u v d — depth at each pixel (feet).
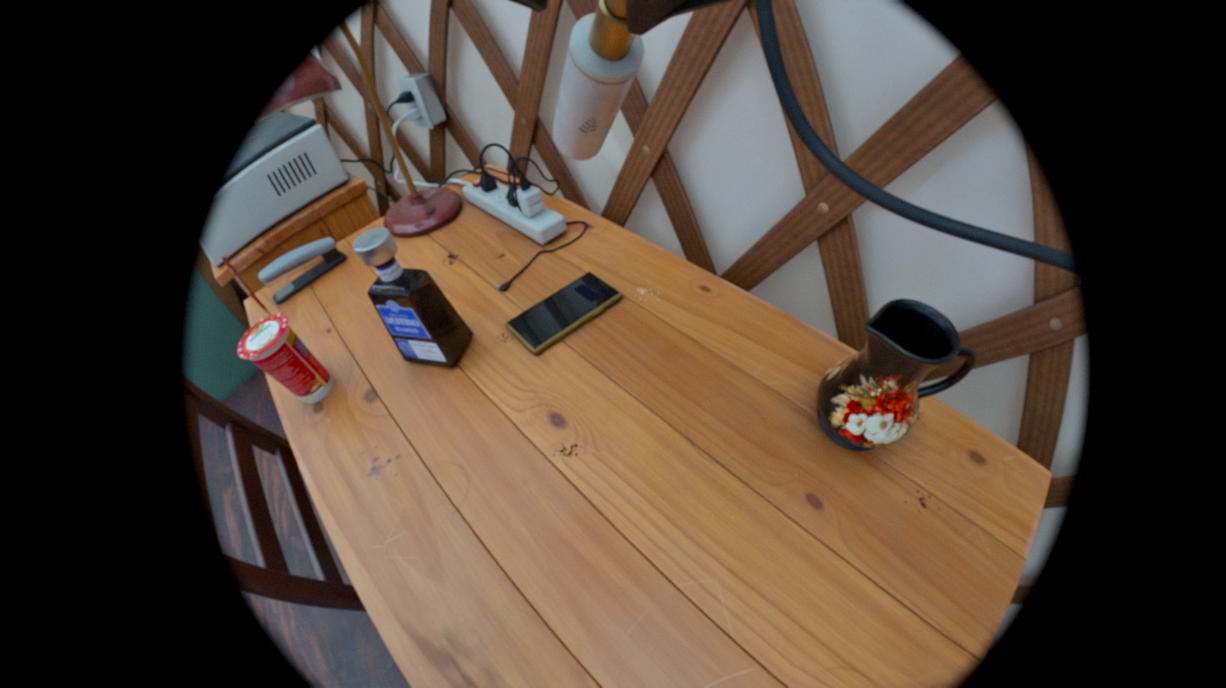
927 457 1.279
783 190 1.823
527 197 2.015
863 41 1.196
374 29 2.481
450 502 1.287
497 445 1.409
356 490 1.322
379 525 1.243
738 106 1.688
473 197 2.376
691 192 2.194
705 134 1.892
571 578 1.128
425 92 2.584
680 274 1.925
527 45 2.003
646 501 1.257
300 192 2.286
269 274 1.895
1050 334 1.203
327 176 2.379
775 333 1.659
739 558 1.136
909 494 1.208
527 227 2.104
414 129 3.287
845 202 1.535
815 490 1.244
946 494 1.194
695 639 1.013
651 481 1.297
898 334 1.132
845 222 1.622
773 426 1.394
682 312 1.765
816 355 1.575
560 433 1.425
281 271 1.937
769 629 1.014
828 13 1.205
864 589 1.052
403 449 1.417
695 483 1.284
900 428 1.154
